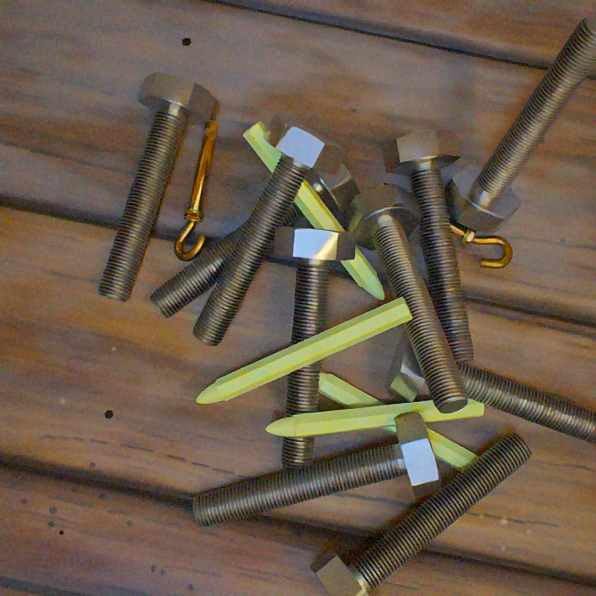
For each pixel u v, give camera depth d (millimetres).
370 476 490
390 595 506
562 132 570
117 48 572
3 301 534
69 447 517
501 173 514
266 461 519
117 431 520
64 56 569
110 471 515
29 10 575
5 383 524
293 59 574
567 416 508
